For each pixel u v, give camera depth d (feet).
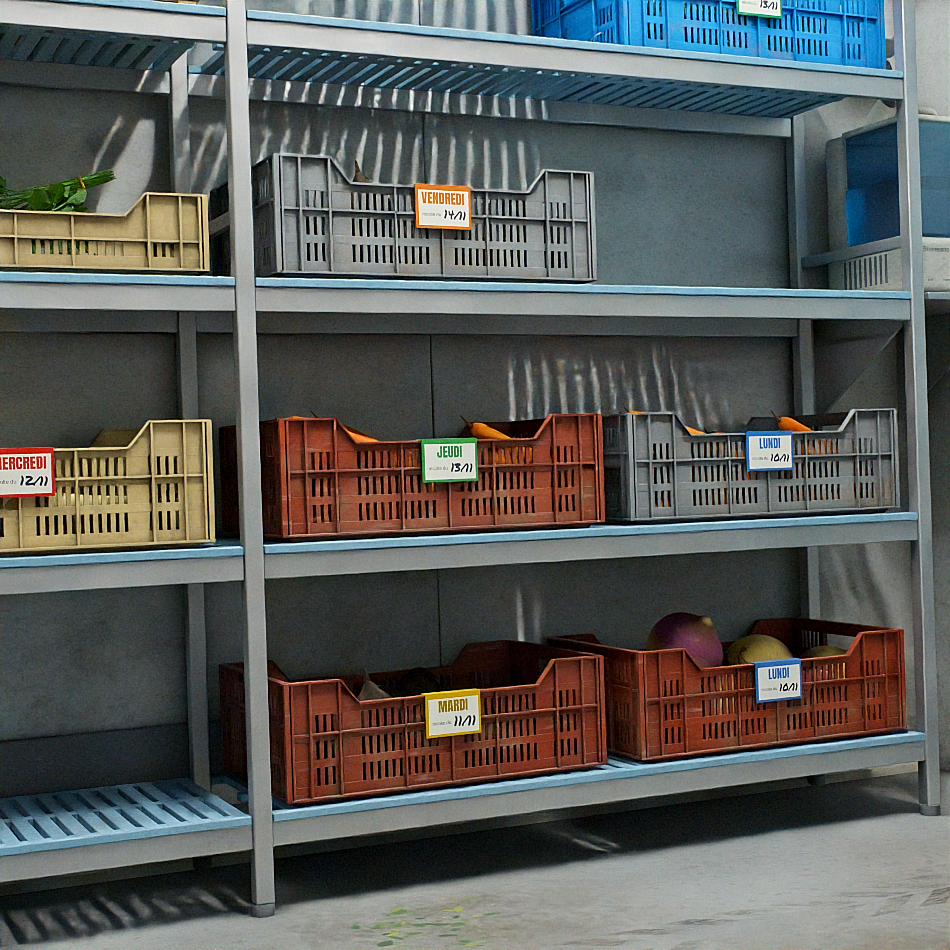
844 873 7.508
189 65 8.028
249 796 7.119
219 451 8.079
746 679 8.242
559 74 8.319
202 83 8.060
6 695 7.742
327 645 8.428
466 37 7.554
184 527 6.986
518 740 7.698
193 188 8.160
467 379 8.787
